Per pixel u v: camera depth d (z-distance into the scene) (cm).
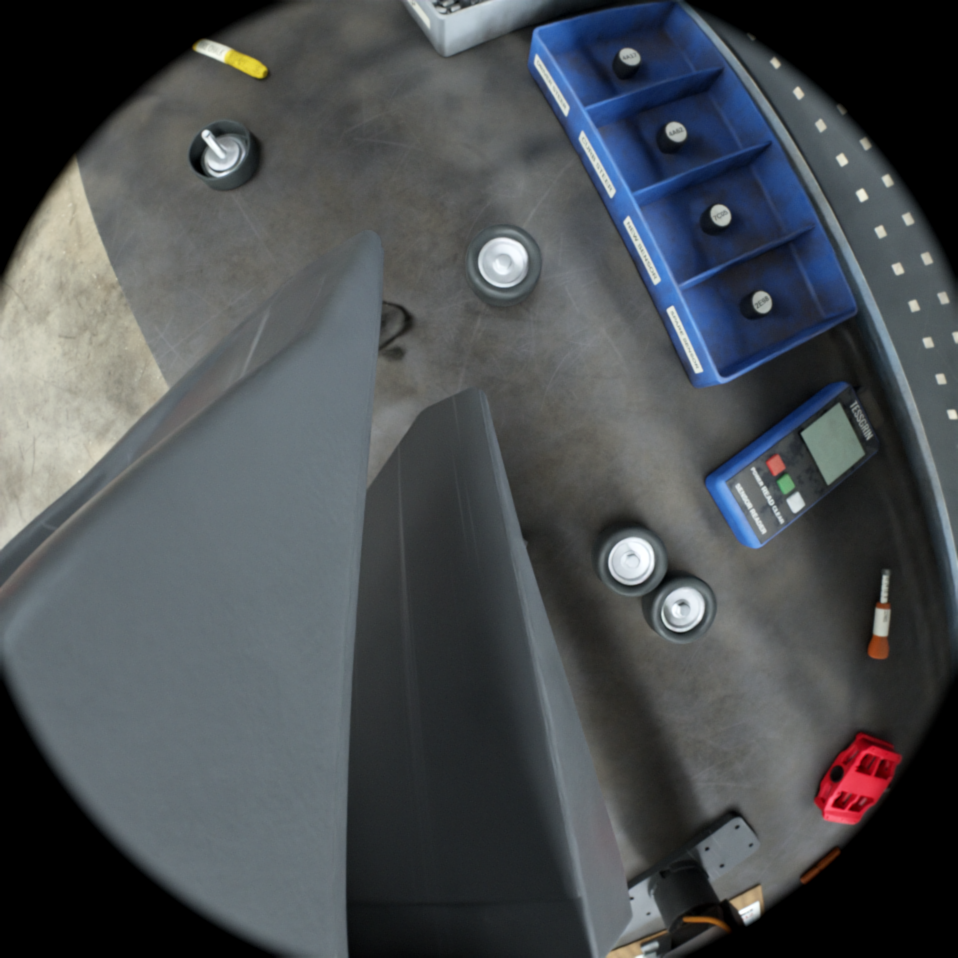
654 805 42.9
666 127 35.2
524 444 39.6
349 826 5.1
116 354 119.4
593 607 41.0
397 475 7.4
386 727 5.5
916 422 41.8
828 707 42.9
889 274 36.6
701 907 36.9
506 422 39.4
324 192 37.3
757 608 41.7
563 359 39.2
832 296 37.2
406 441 7.8
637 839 43.2
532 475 39.9
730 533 41.0
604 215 38.4
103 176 36.1
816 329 35.9
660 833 43.3
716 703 42.3
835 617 42.1
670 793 42.9
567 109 34.9
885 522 41.6
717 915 32.3
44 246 115.4
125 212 36.6
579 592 40.8
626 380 39.5
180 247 37.1
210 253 37.3
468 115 37.2
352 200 37.5
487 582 5.8
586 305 38.9
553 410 39.5
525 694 5.0
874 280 38.6
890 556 41.9
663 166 37.8
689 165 37.9
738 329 39.2
